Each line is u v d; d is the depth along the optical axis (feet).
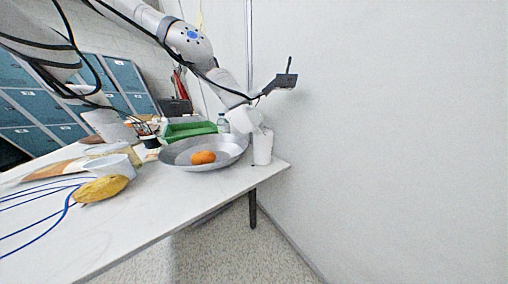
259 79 1.269
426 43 0.443
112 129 1.469
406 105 0.529
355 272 1.091
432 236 0.602
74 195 0.658
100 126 1.395
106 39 5.100
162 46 0.666
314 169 1.074
